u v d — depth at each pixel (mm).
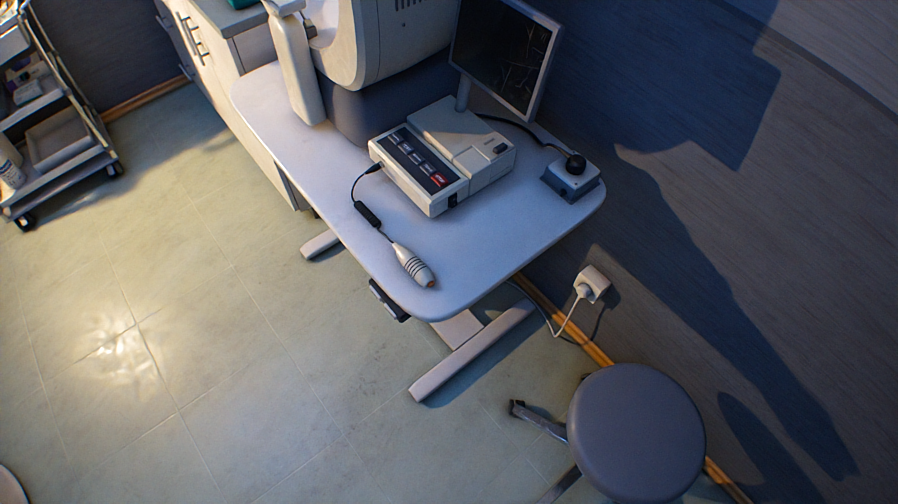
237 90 1123
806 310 811
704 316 1047
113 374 1462
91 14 1729
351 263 1727
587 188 971
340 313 1617
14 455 1287
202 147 2023
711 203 866
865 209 629
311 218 1831
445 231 913
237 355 1522
